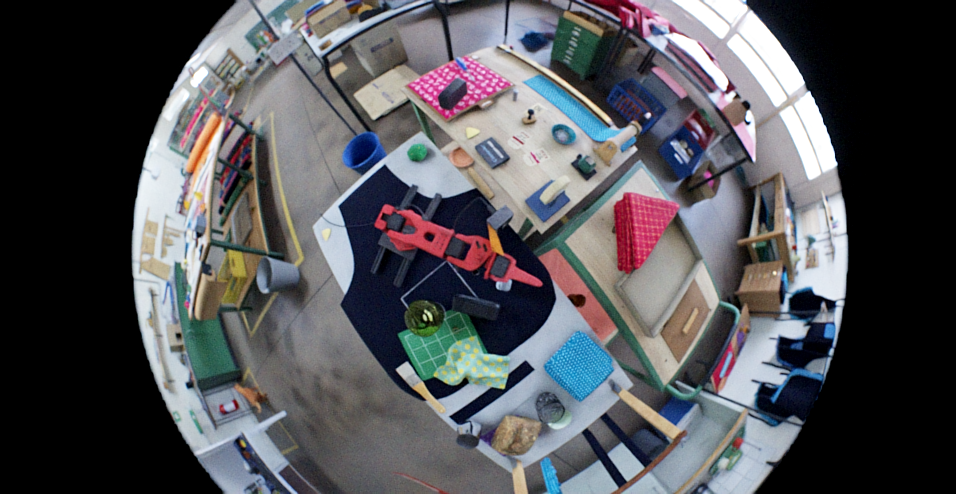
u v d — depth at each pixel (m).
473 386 0.595
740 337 1.000
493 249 0.349
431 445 1.212
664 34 0.711
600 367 0.571
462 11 1.955
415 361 0.602
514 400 0.588
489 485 1.141
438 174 0.688
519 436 0.495
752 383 0.625
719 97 0.679
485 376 0.578
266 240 1.238
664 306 0.602
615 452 1.130
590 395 0.586
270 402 1.175
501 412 0.581
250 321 1.311
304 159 1.550
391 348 0.609
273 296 1.360
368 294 0.632
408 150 0.641
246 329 1.294
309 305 1.358
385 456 1.174
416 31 1.854
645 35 0.705
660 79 1.412
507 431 0.508
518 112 0.682
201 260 0.503
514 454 0.481
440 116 0.657
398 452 1.189
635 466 0.817
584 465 1.161
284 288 1.223
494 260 0.355
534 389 0.593
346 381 1.278
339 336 1.330
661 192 0.666
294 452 1.070
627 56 1.558
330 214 0.672
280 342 1.299
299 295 1.368
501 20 1.881
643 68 1.651
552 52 1.589
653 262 0.624
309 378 1.264
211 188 0.601
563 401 0.585
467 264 0.371
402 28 1.893
